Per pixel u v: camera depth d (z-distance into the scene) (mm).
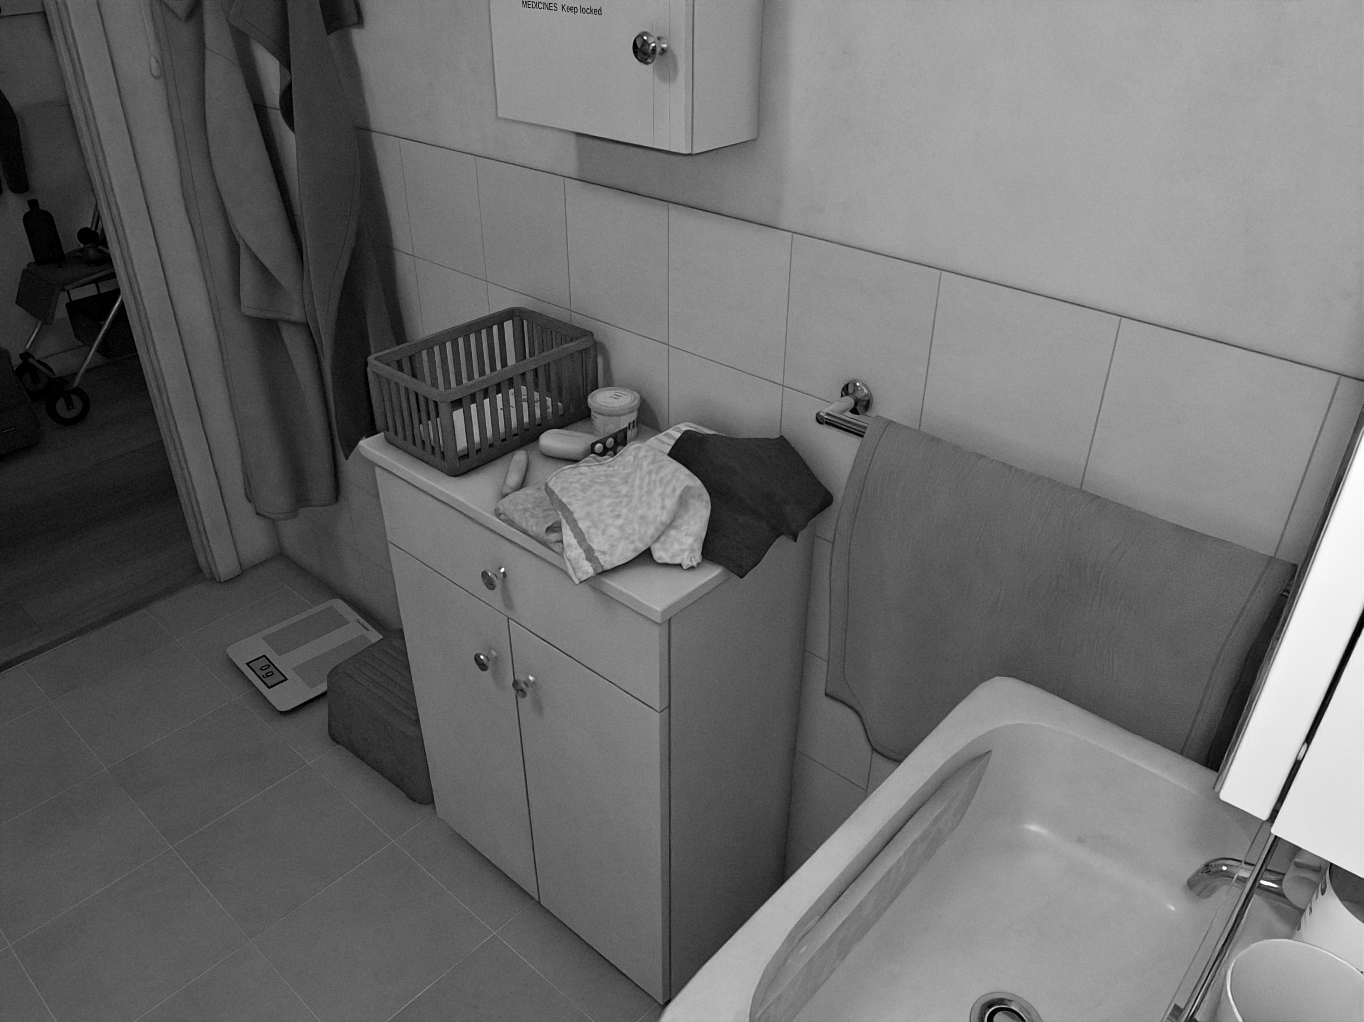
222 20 1761
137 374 3752
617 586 1179
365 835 1939
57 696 2256
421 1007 1638
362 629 2439
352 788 2040
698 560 1204
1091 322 1009
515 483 1339
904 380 1187
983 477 1062
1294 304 881
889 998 897
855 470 1152
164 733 2163
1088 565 1004
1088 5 896
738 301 1309
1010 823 1046
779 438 1325
